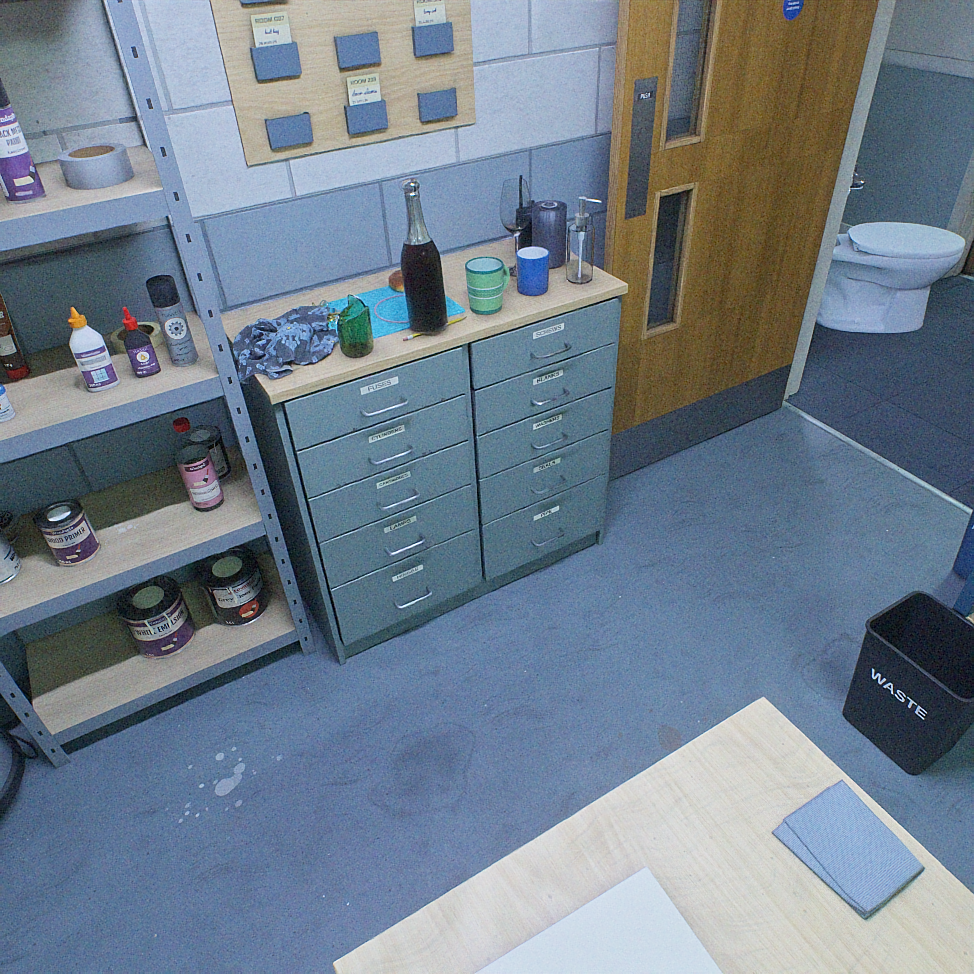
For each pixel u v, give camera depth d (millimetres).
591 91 2050
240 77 1595
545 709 1970
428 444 1823
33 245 1570
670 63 1893
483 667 2084
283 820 1762
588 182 2204
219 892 1639
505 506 2088
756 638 2123
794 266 2582
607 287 1866
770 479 2674
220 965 1525
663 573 2336
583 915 763
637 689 2007
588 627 2180
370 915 1590
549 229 1901
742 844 825
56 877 1677
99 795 1829
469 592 2253
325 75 1679
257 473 1733
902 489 2602
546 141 2061
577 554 2417
